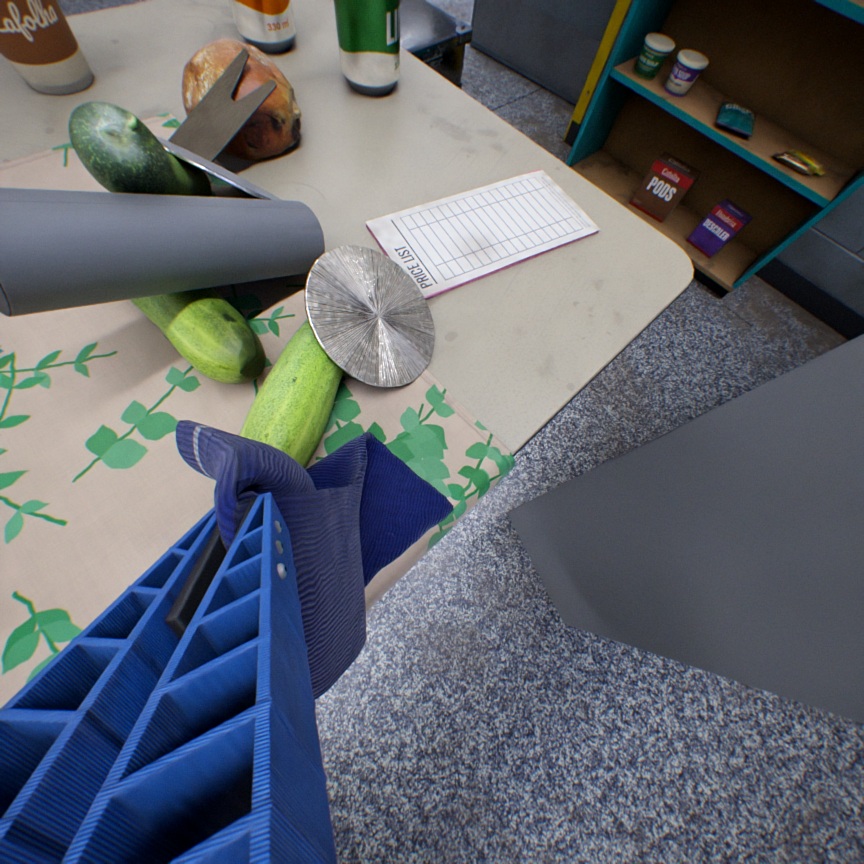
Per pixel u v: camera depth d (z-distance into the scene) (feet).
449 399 0.850
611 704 2.710
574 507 2.097
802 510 0.988
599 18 5.124
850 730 2.814
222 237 0.667
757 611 1.229
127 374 0.787
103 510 0.676
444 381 0.871
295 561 0.322
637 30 3.783
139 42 1.289
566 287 1.038
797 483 0.976
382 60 1.208
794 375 0.896
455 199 1.119
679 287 1.089
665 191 4.427
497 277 1.025
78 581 0.627
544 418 0.860
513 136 1.308
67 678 0.170
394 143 1.217
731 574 1.272
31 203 0.478
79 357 0.791
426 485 0.719
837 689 1.074
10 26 0.972
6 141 1.028
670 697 2.770
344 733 2.474
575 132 5.388
